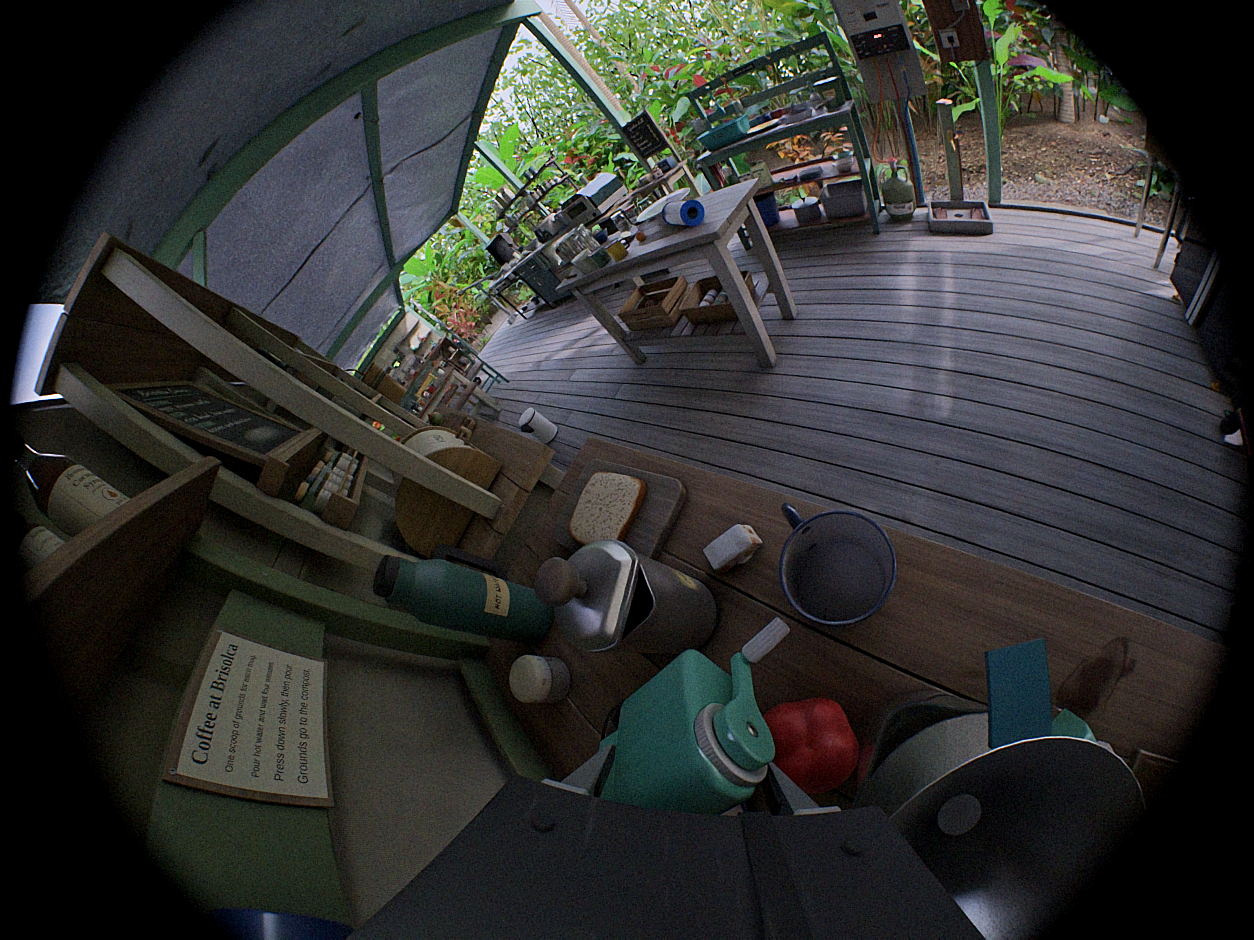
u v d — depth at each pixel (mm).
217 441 274
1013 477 660
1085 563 398
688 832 52
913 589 207
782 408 1386
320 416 368
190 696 78
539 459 637
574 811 57
